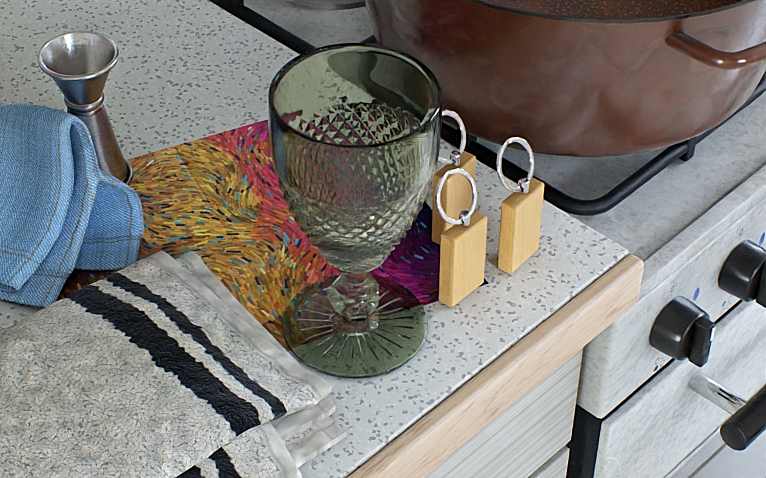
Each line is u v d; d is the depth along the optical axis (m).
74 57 0.962
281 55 1.099
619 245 0.965
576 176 1.088
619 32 0.933
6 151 0.978
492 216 0.983
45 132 0.949
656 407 1.115
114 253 0.951
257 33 1.117
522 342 0.907
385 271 0.947
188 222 0.976
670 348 1.051
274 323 0.915
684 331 1.043
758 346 1.210
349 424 0.862
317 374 0.888
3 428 0.816
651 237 1.045
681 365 1.113
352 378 0.886
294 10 1.225
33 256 0.934
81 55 0.962
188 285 0.907
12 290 0.925
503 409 0.910
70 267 0.935
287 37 1.172
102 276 0.942
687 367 1.122
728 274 1.091
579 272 0.948
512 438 1.020
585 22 0.925
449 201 0.941
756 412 1.106
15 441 0.810
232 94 1.067
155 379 0.840
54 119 0.946
